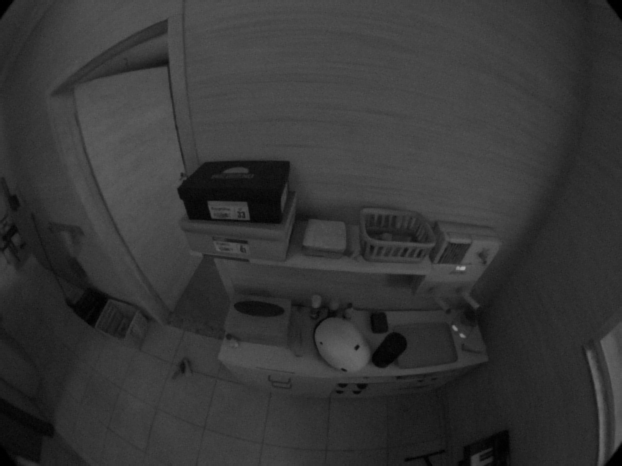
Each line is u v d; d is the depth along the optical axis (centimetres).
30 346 86.1
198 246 62.3
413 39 38.8
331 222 70.2
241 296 100.0
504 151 53.0
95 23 26.7
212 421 112.5
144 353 144.3
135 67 314.1
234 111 56.6
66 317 142.8
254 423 116.5
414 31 37.2
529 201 62.0
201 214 55.5
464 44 35.7
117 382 114.1
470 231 69.7
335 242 63.4
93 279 146.9
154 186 149.6
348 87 50.4
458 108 48.6
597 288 30.3
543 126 42.3
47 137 54.8
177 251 191.4
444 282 80.3
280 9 37.0
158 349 150.8
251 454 96.5
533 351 59.2
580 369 26.1
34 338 97.9
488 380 84.8
